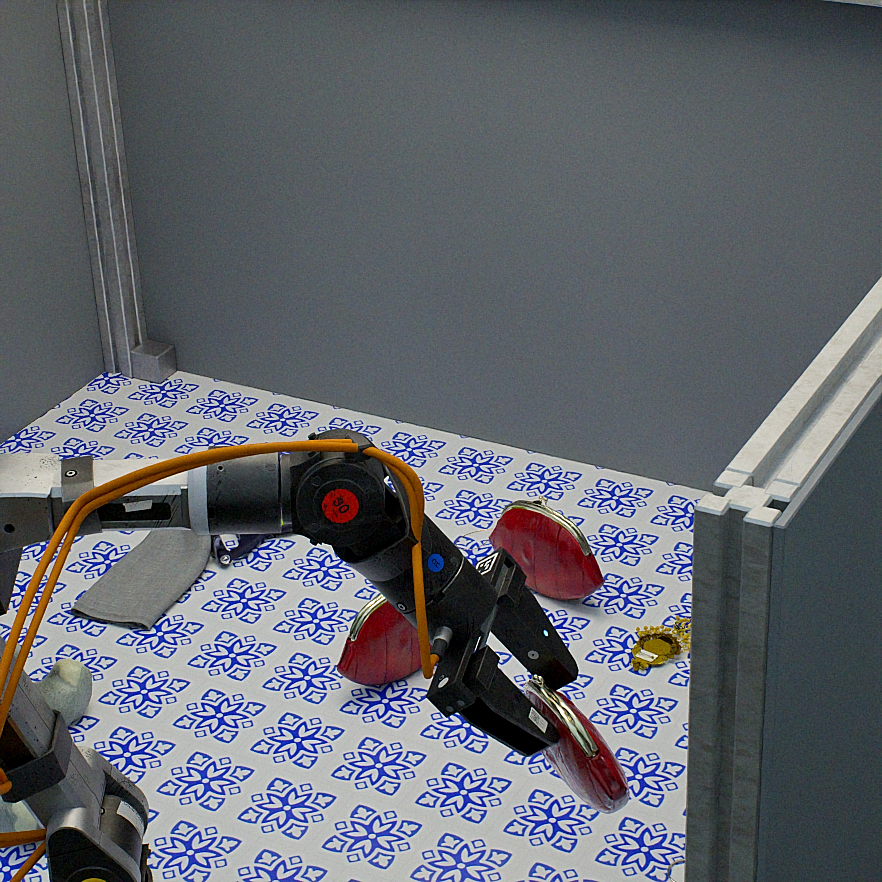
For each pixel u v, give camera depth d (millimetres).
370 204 2168
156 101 2248
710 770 1026
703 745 1021
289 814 1688
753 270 1979
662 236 2011
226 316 2341
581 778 1347
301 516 1294
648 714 1789
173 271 2349
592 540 2047
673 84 1930
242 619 1946
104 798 1462
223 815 1690
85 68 2223
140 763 1755
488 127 2053
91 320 2377
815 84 1860
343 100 2124
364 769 1736
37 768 1384
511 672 1853
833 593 1043
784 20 1847
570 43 1964
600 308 2085
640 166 1988
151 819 1689
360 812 1686
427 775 1726
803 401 1045
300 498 1290
